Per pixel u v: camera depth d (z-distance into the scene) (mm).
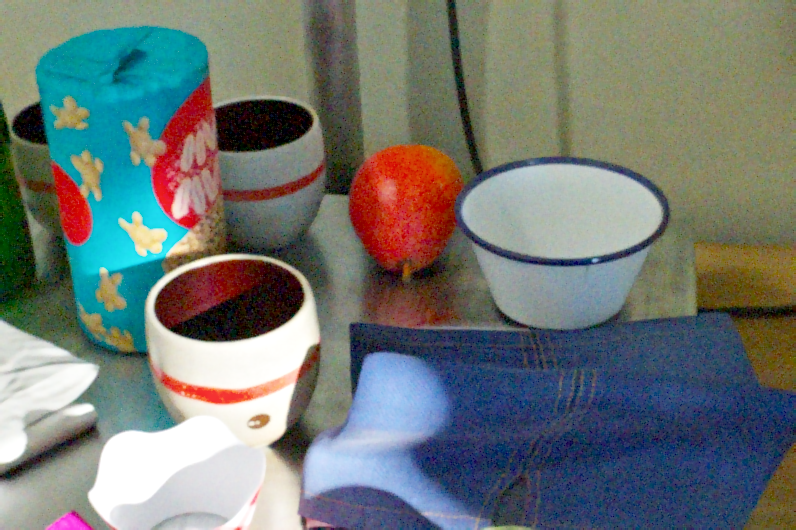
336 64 951
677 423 681
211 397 693
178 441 686
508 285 798
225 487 688
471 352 794
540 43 1007
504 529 609
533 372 668
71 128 743
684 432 689
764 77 992
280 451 734
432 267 884
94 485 717
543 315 803
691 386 667
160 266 783
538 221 871
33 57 1083
